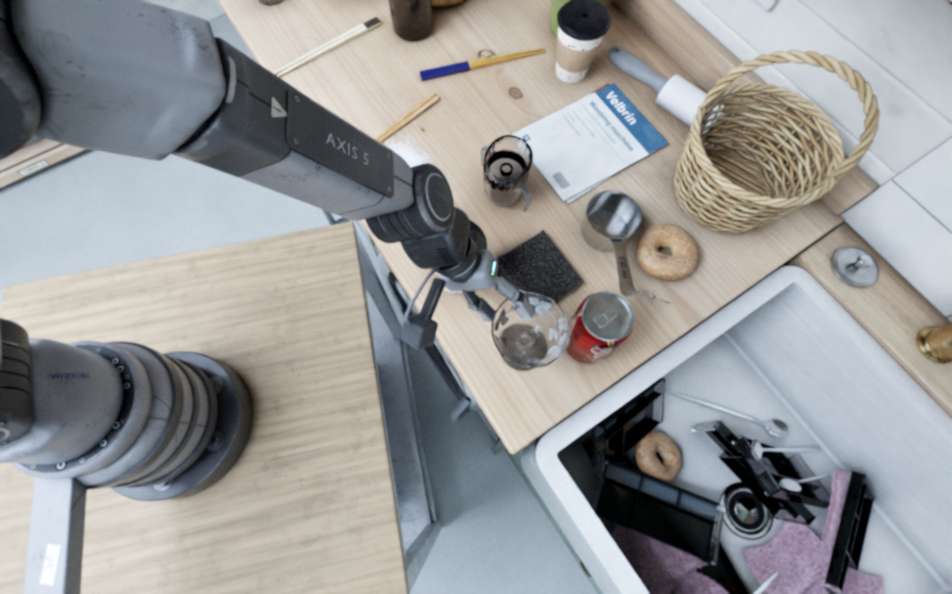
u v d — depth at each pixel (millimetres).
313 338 763
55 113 195
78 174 1845
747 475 838
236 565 649
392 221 384
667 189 761
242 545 658
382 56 858
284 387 735
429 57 857
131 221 1773
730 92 674
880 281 717
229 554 654
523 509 1433
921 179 626
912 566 794
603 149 781
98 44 189
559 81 839
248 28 880
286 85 266
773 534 811
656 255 693
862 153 572
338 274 802
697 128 646
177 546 657
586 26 734
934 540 757
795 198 608
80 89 190
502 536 1407
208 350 755
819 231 736
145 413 524
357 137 314
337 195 314
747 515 818
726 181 617
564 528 776
